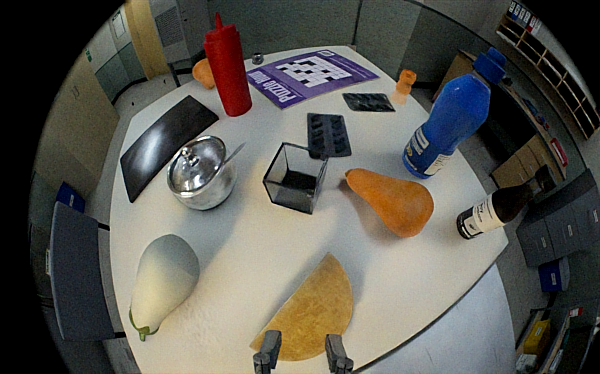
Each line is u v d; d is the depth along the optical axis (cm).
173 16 47.8
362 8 69.4
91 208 87.4
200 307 19.7
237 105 27.5
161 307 14.6
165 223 22.6
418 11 56.4
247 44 116.8
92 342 37.4
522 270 103.8
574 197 45.6
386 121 32.1
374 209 23.8
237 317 20.0
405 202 19.7
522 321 88.1
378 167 28.2
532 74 53.4
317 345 17.5
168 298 14.7
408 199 19.6
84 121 53.2
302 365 18.7
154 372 14.4
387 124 31.8
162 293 14.0
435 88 167.7
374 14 71.8
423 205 19.3
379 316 21.4
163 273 14.0
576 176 52.0
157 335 17.0
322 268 19.9
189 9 52.0
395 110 33.3
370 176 23.2
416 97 154.4
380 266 23.5
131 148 25.6
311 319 18.2
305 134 29.2
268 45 117.1
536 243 89.3
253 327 19.8
